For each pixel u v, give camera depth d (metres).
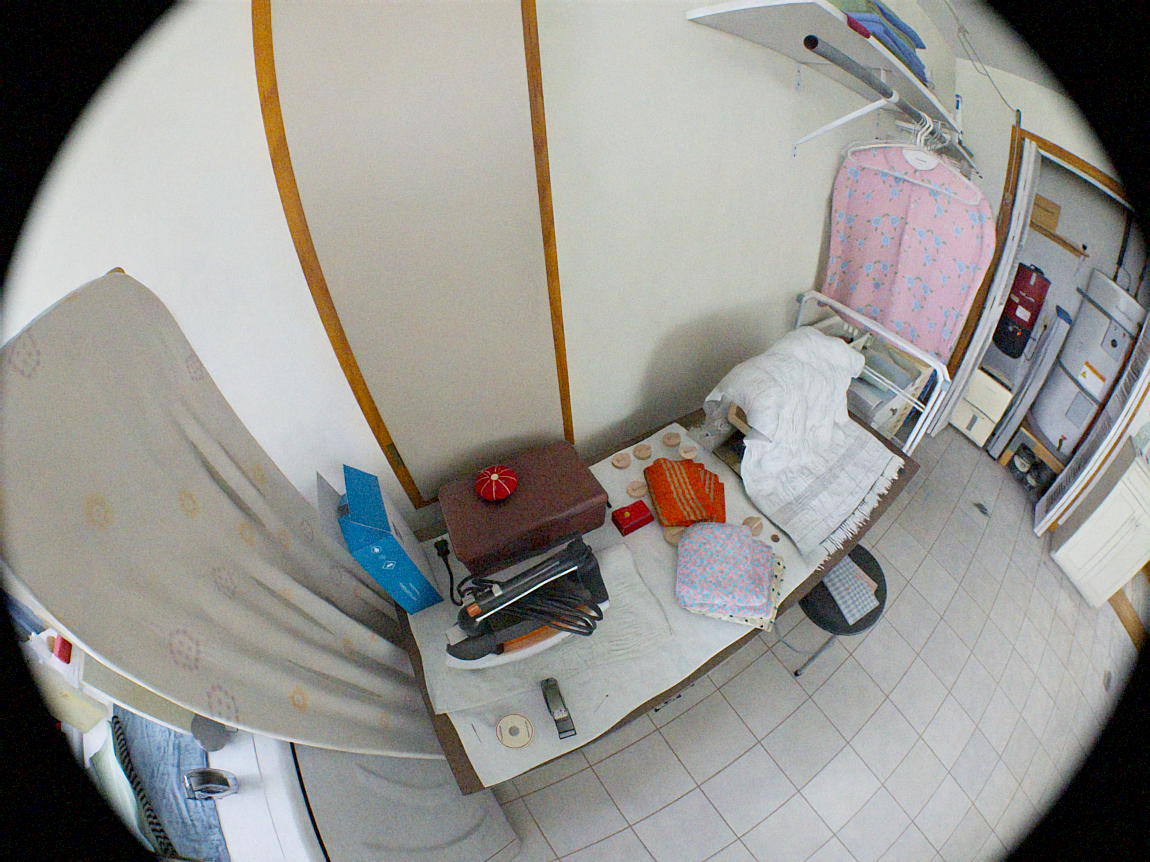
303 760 0.300
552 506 0.681
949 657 0.946
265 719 0.239
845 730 0.886
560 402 0.859
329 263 0.458
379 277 0.514
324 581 0.558
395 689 0.578
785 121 0.671
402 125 0.386
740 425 0.819
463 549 0.622
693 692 1.104
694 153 0.651
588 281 0.744
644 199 0.679
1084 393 0.907
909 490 1.610
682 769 0.907
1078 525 0.852
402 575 0.559
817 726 0.927
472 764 0.440
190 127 0.217
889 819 0.567
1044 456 1.265
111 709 0.190
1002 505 1.404
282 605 0.400
